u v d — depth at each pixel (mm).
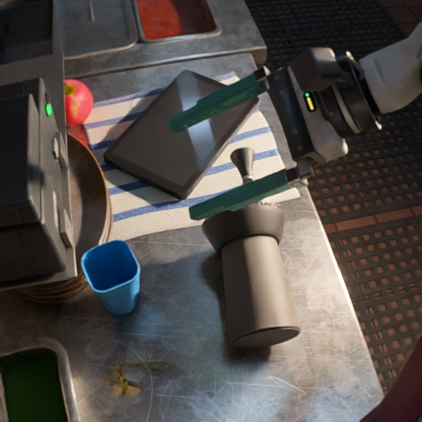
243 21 1049
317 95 400
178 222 767
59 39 1015
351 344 659
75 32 1033
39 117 511
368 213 1872
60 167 591
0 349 589
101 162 832
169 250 742
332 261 730
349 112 393
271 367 644
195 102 883
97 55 989
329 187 1937
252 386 630
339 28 2508
